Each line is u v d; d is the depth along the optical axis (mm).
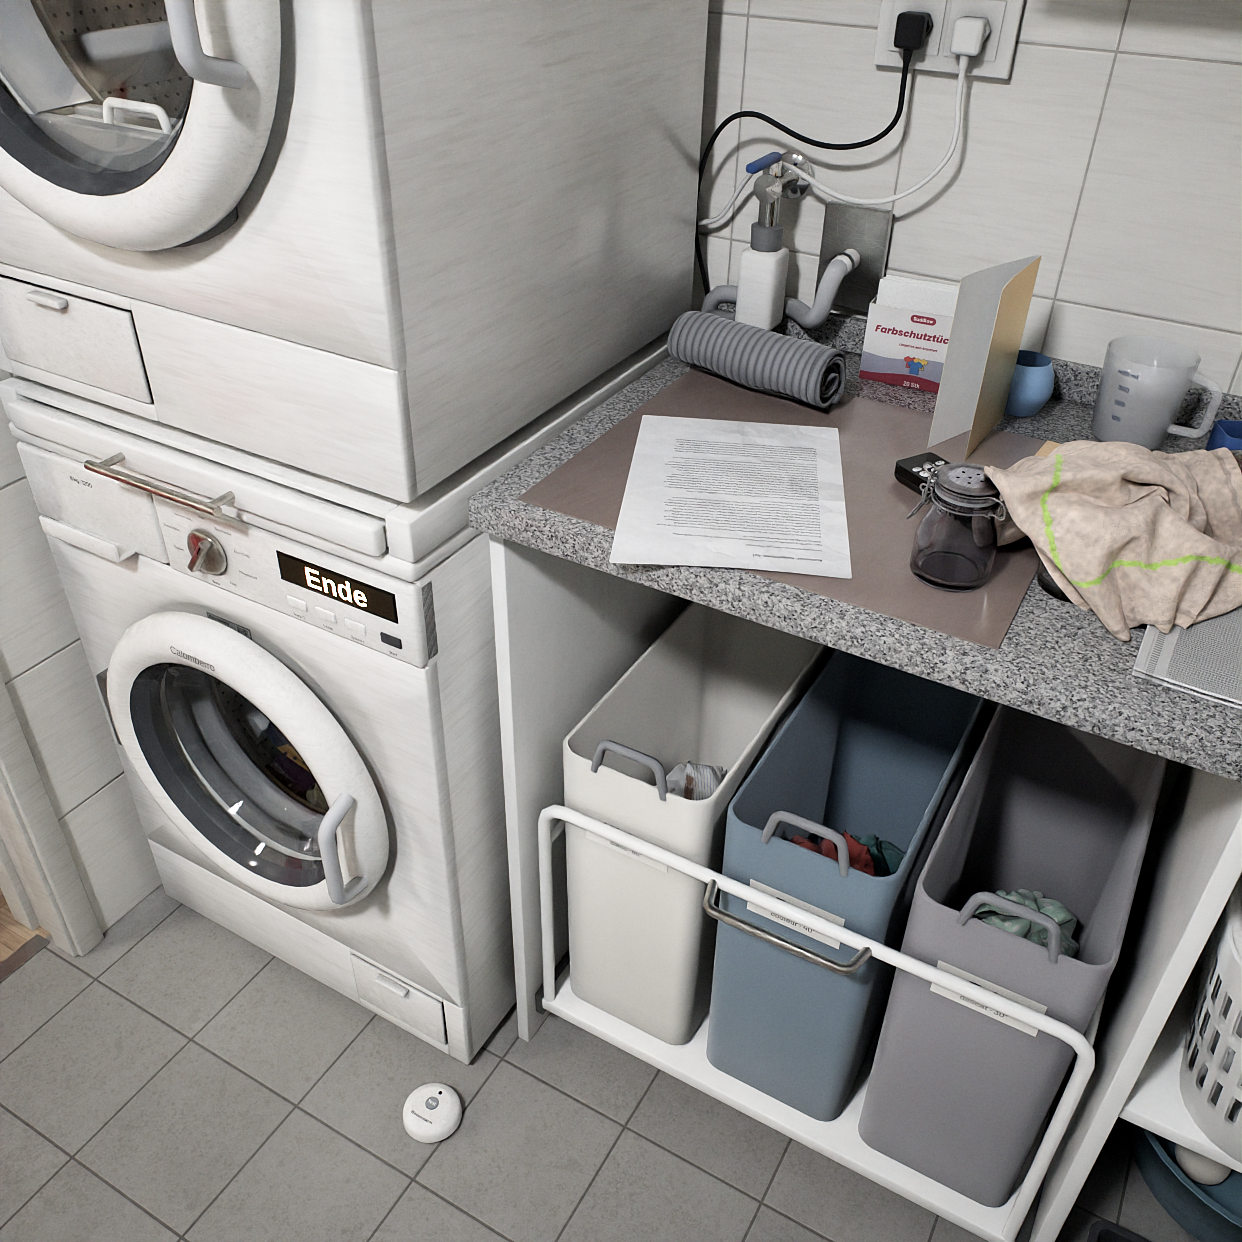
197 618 1274
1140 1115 1074
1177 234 1151
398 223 893
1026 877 1558
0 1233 1363
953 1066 1215
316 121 850
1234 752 793
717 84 1311
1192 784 1253
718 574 954
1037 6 1112
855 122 1255
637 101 1155
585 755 1352
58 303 1110
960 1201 1324
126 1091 1518
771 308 1325
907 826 1621
